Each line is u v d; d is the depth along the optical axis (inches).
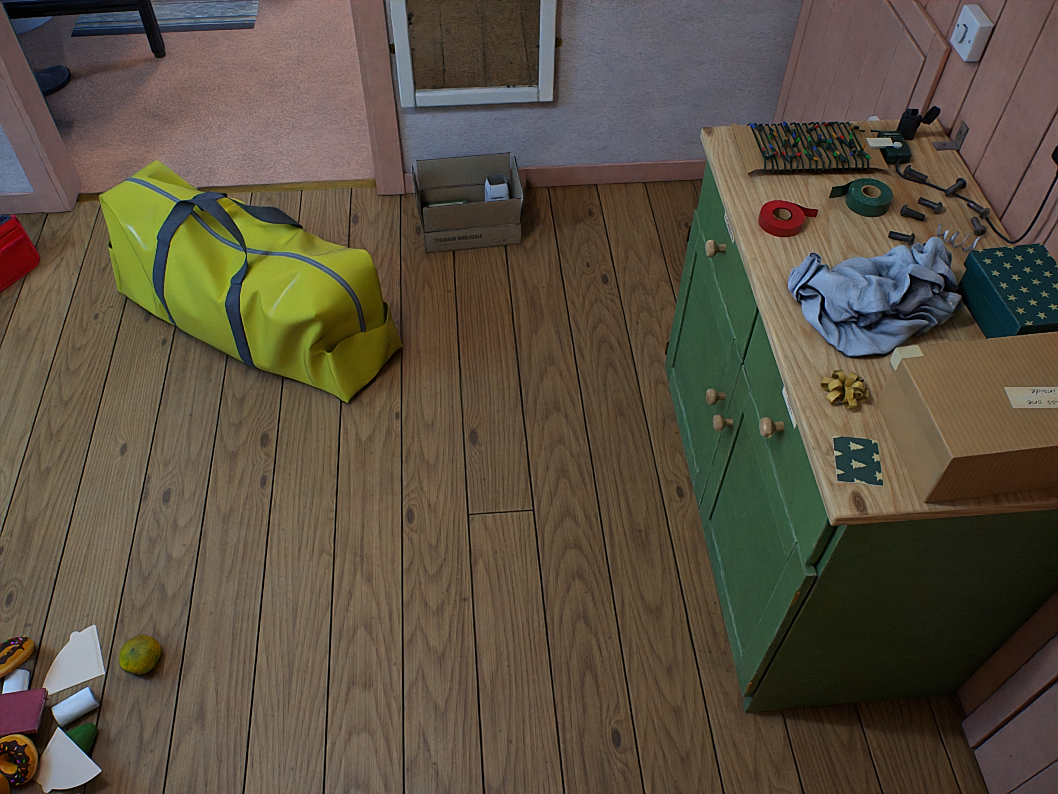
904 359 49.08
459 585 78.94
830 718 72.10
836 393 52.45
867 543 51.86
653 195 111.31
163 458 86.74
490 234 103.79
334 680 73.62
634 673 74.25
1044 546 54.21
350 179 112.53
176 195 90.21
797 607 57.92
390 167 107.63
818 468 50.29
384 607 77.60
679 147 109.71
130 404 90.69
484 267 103.25
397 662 74.62
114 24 134.10
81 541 81.14
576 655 75.14
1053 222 57.82
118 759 69.53
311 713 71.95
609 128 106.76
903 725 71.79
